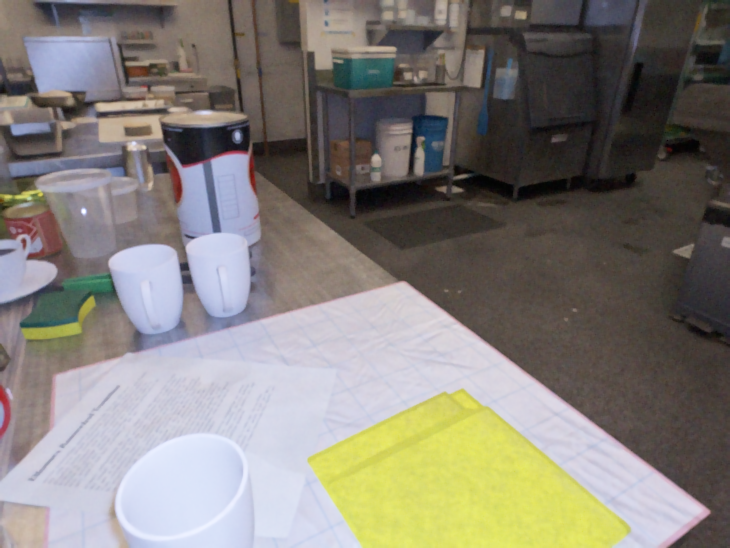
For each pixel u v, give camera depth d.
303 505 0.413
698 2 3.631
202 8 4.437
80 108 2.265
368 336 0.645
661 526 0.398
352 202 3.427
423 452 0.457
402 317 0.689
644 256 2.937
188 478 0.361
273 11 4.747
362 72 3.066
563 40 3.572
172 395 0.536
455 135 3.632
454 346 0.625
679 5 3.539
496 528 0.388
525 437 0.480
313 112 3.532
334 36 3.379
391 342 0.632
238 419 0.504
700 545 1.271
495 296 2.473
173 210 1.097
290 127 5.327
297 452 0.465
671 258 2.913
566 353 2.035
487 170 4.013
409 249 3.005
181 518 0.368
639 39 3.478
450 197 3.871
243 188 0.858
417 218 3.490
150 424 0.496
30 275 0.784
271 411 0.515
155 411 0.513
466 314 2.312
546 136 3.671
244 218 0.880
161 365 0.584
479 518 0.395
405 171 3.617
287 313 0.696
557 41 3.542
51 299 0.674
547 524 0.391
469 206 3.767
